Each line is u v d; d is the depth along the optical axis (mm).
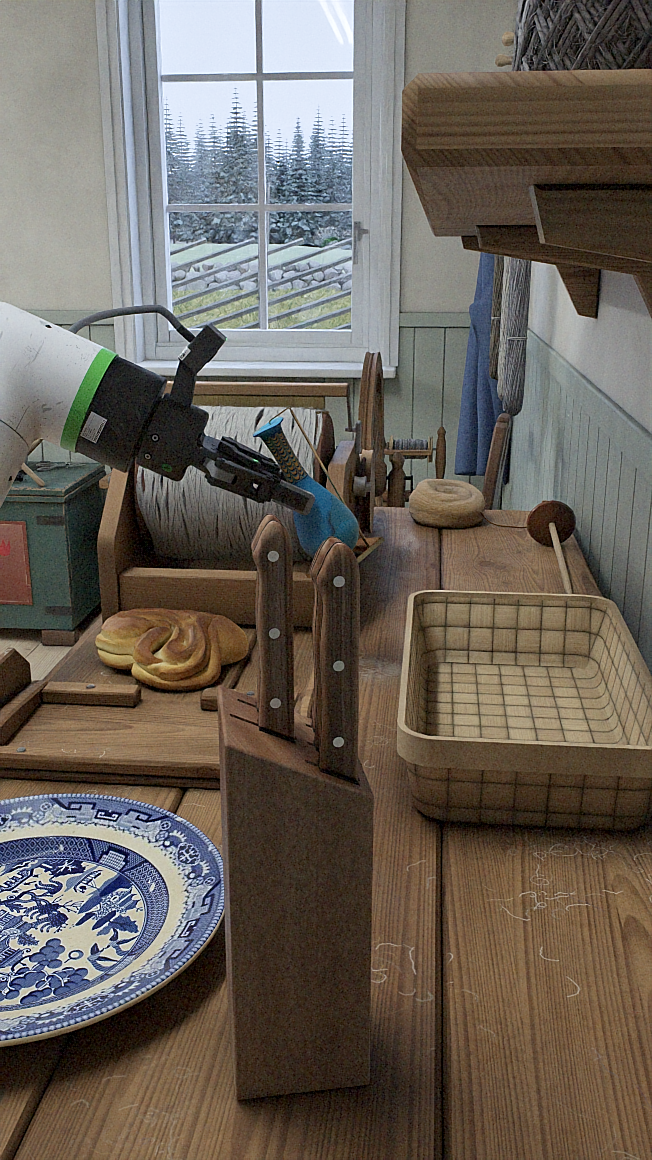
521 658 1062
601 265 871
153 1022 576
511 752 736
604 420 1336
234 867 480
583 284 1468
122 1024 574
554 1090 529
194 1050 555
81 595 3274
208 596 1167
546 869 718
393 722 942
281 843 480
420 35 3008
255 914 489
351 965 506
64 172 3224
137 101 3235
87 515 3307
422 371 3288
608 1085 532
